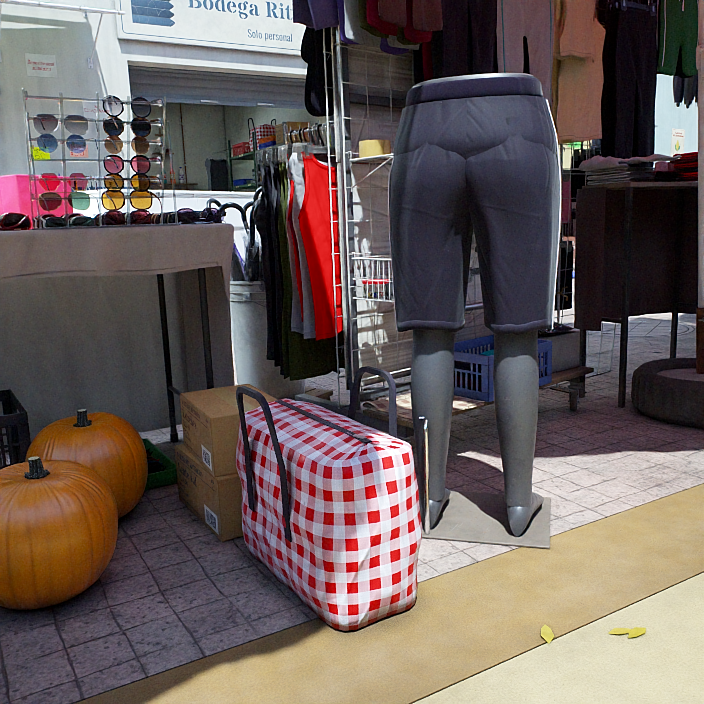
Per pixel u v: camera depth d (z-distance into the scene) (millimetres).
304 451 1327
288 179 2218
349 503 1252
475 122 1444
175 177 10545
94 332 2374
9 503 1334
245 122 10109
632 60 2931
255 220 2352
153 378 2497
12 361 2251
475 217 1516
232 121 10527
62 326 2320
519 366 1571
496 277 1519
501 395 1595
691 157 2786
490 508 1822
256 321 2625
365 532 1260
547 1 2450
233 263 2583
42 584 1340
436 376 1623
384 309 2342
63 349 2333
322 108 2139
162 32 6318
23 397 2280
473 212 1512
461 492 1936
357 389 1580
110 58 6177
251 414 1581
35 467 1426
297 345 2342
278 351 2426
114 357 2425
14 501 1335
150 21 6253
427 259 1542
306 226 2168
